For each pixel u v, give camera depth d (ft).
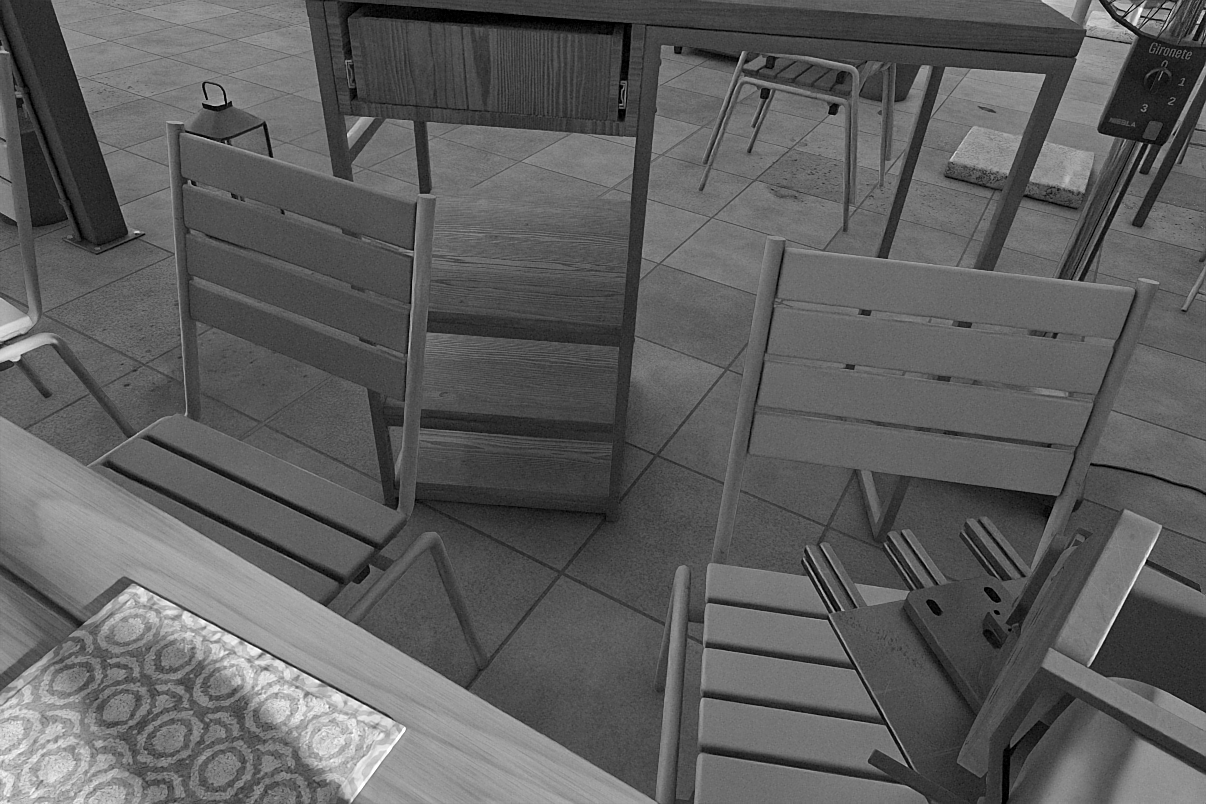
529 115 3.835
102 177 7.710
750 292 8.011
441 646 4.666
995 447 3.037
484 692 4.455
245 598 1.885
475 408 5.030
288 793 1.530
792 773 2.661
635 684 4.549
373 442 5.980
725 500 3.257
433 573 5.072
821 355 2.969
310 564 3.240
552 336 4.600
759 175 10.316
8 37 6.842
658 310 7.647
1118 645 0.483
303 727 1.635
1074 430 2.974
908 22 3.510
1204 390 7.151
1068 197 10.027
